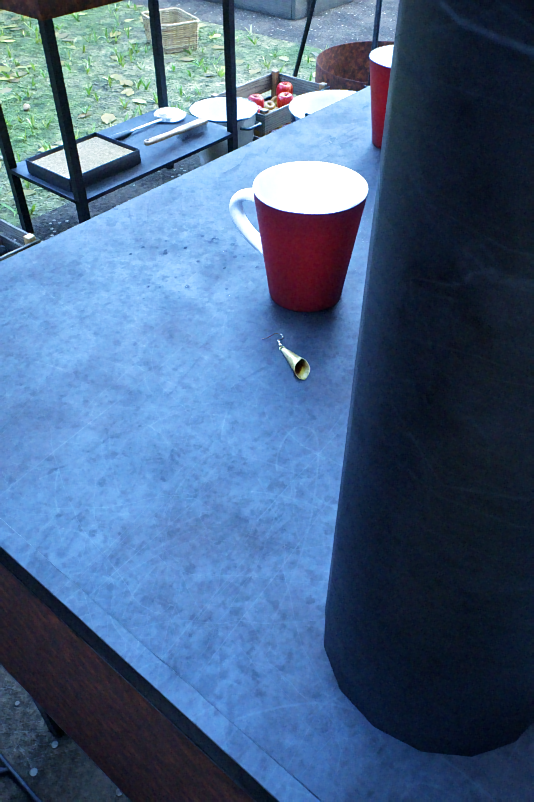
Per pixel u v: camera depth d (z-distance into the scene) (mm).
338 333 550
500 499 191
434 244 161
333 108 917
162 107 2289
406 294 177
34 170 1900
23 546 369
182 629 360
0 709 1035
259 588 378
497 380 167
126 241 657
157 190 737
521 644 239
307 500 424
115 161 1908
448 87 139
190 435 465
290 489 430
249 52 3454
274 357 527
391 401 201
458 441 186
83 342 541
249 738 296
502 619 230
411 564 232
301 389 500
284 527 409
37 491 429
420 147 155
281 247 525
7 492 428
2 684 1063
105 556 393
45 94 3000
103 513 416
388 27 3797
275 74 2722
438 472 198
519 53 125
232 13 1924
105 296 588
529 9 120
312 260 527
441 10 136
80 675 536
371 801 300
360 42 2917
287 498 425
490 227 146
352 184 546
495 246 148
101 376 510
